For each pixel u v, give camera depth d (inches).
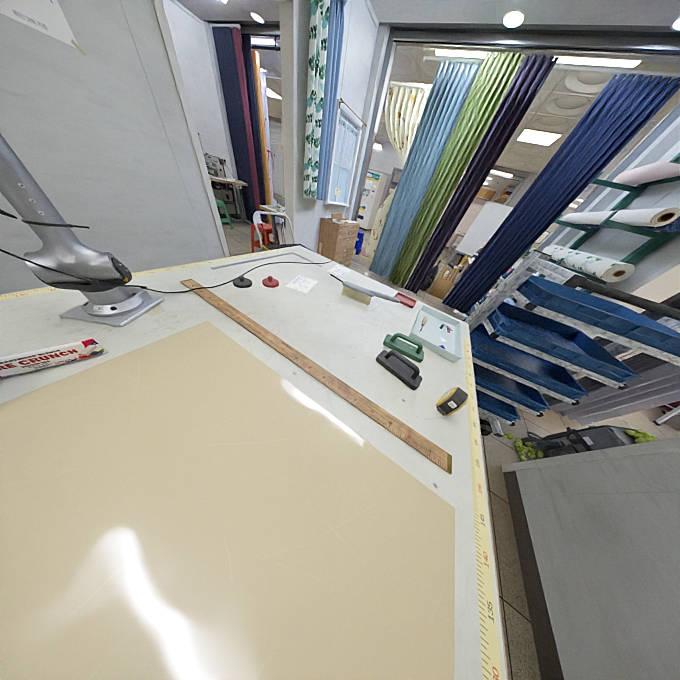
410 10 58.26
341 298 29.57
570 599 26.47
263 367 16.23
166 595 7.24
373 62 72.52
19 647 5.99
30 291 16.50
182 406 12.40
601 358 33.20
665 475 24.83
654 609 20.89
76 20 25.92
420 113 84.04
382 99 83.94
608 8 43.82
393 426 14.76
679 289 37.00
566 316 26.50
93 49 27.82
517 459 49.21
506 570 32.41
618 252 49.22
